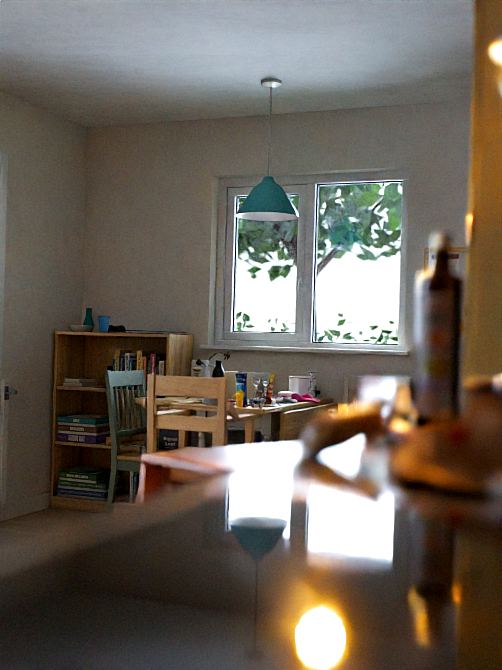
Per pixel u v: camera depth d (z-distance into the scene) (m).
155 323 5.517
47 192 5.335
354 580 0.529
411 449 0.968
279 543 0.621
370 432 1.109
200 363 4.958
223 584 0.512
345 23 3.725
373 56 4.141
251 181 5.382
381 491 0.879
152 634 0.422
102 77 4.603
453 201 4.845
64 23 3.823
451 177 4.851
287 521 0.698
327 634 0.430
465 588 0.519
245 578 0.527
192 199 5.434
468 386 1.385
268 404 4.269
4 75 4.619
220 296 5.448
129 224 5.596
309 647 0.411
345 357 5.060
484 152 2.026
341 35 3.871
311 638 0.423
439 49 4.016
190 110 5.216
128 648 0.402
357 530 0.672
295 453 1.159
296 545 0.616
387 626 0.445
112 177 5.647
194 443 5.406
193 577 0.526
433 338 1.346
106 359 5.607
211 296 5.411
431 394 1.346
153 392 3.778
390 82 4.543
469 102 4.820
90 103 5.125
